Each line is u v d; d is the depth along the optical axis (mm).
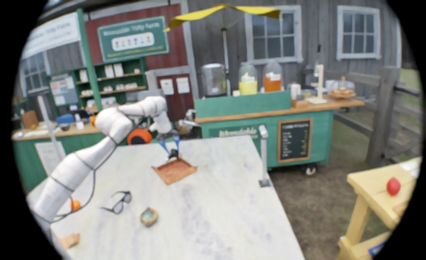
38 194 1014
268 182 986
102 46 3586
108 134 560
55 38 1509
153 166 1208
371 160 2095
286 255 595
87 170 532
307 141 1893
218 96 1761
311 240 1343
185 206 891
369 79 2006
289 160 1952
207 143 1584
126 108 708
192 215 830
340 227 1402
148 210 855
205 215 824
